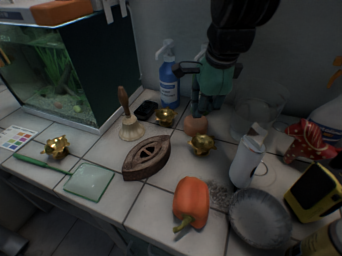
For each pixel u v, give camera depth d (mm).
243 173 358
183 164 461
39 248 1026
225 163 456
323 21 413
